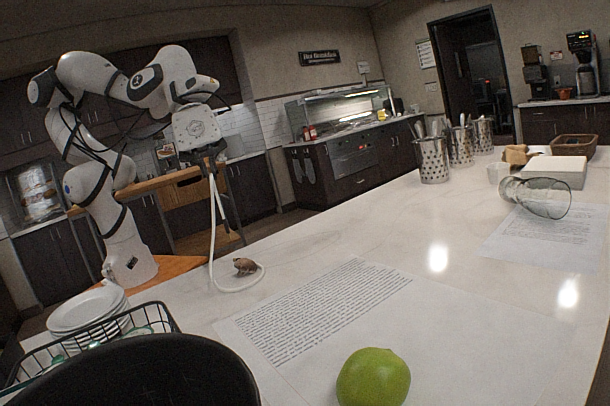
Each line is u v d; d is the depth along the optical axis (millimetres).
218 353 164
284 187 4219
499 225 576
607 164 702
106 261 902
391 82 5070
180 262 1007
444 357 315
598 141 2374
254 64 3847
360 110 4895
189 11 3316
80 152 839
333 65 4544
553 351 260
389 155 4324
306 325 441
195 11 3356
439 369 300
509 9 3125
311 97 3780
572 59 2752
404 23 4447
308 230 825
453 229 619
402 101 4826
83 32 2694
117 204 860
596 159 766
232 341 439
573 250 410
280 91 4084
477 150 1165
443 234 611
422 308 411
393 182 1085
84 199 778
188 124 682
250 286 592
